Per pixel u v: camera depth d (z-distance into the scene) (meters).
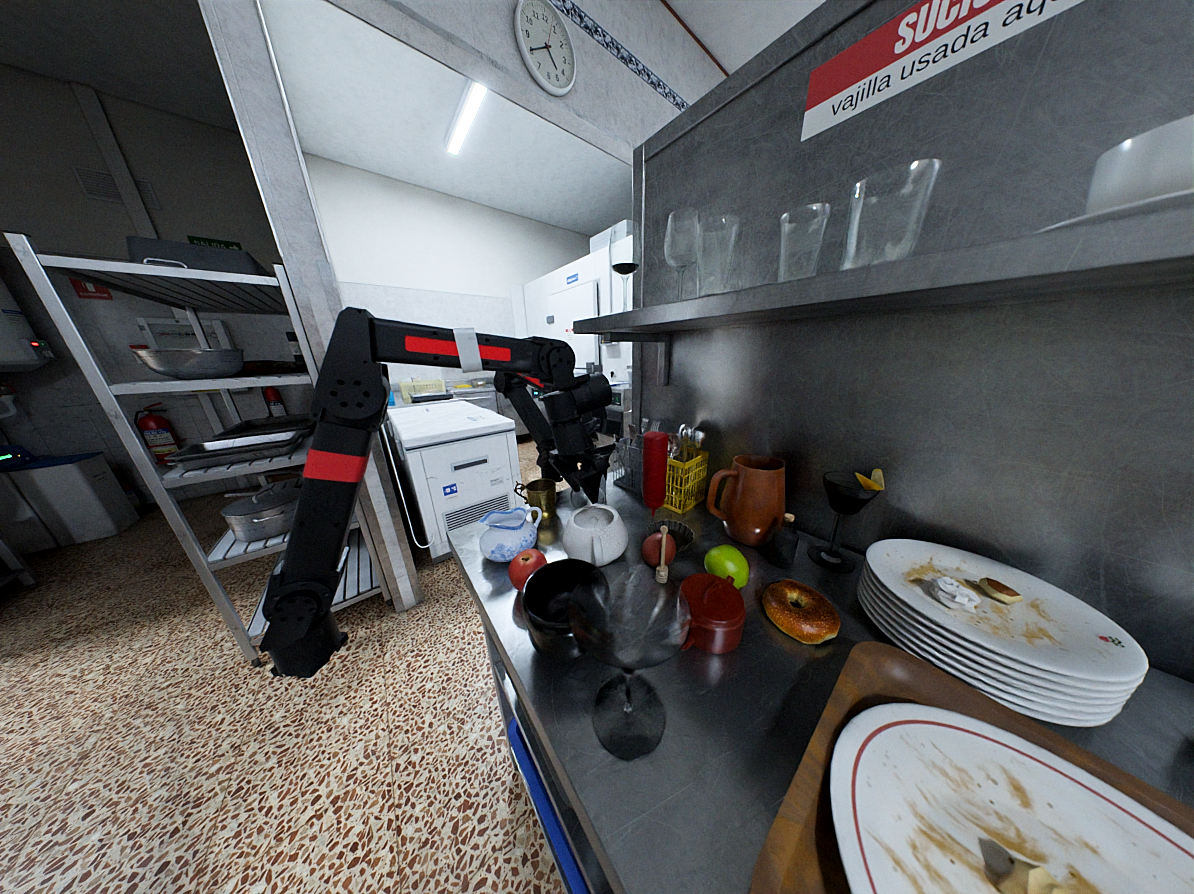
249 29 0.840
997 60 0.343
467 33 1.146
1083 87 0.309
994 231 0.368
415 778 0.884
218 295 1.244
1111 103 0.300
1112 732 0.288
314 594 0.342
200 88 2.109
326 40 1.816
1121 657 0.279
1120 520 0.345
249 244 2.687
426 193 3.416
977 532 0.433
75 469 2.039
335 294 1.069
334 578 0.351
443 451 1.639
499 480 1.898
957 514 0.445
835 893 0.196
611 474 0.937
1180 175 0.206
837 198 0.473
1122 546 0.347
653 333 0.736
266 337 2.875
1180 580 0.325
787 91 0.492
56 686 1.166
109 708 1.086
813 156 0.484
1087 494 0.357
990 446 0.407
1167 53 0.277
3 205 1.994
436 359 0.385
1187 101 0.275
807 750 0.252
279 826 0.799
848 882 0.186
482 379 4.257
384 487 1.302
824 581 0.484
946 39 0.365
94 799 0.858
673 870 0.217
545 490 0.663
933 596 0.364
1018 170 0.347
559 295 3.544
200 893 0.701
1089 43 0.302
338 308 1.083
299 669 0.353
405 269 3.446
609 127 1.614
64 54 1.857
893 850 0.201
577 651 0.337
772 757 0.276
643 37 1.626
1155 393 0.314
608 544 0.504
